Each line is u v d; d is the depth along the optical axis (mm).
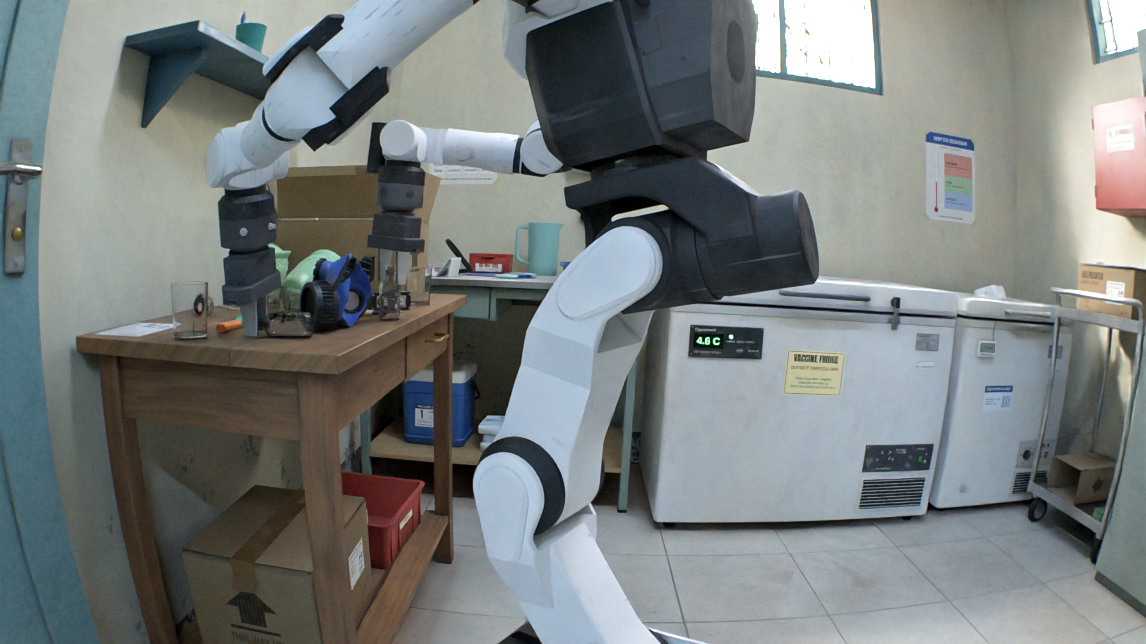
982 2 2584
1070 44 2086
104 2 772
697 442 2110
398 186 1122
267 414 879
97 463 898
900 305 2043
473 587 1719
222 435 1385
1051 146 2373
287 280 1221
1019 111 2612
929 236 2756
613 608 926
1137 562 1290
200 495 1267
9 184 552
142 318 1050
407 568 1488
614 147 763
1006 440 2165
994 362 2125
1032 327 2103
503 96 2707
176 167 1122
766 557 1950
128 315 1002
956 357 2168
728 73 737
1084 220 2169
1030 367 2126
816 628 1510
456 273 2318
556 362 854
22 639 537
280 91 632
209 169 806
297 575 987
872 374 2075
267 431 882
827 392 2084
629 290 764
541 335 844
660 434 2139
